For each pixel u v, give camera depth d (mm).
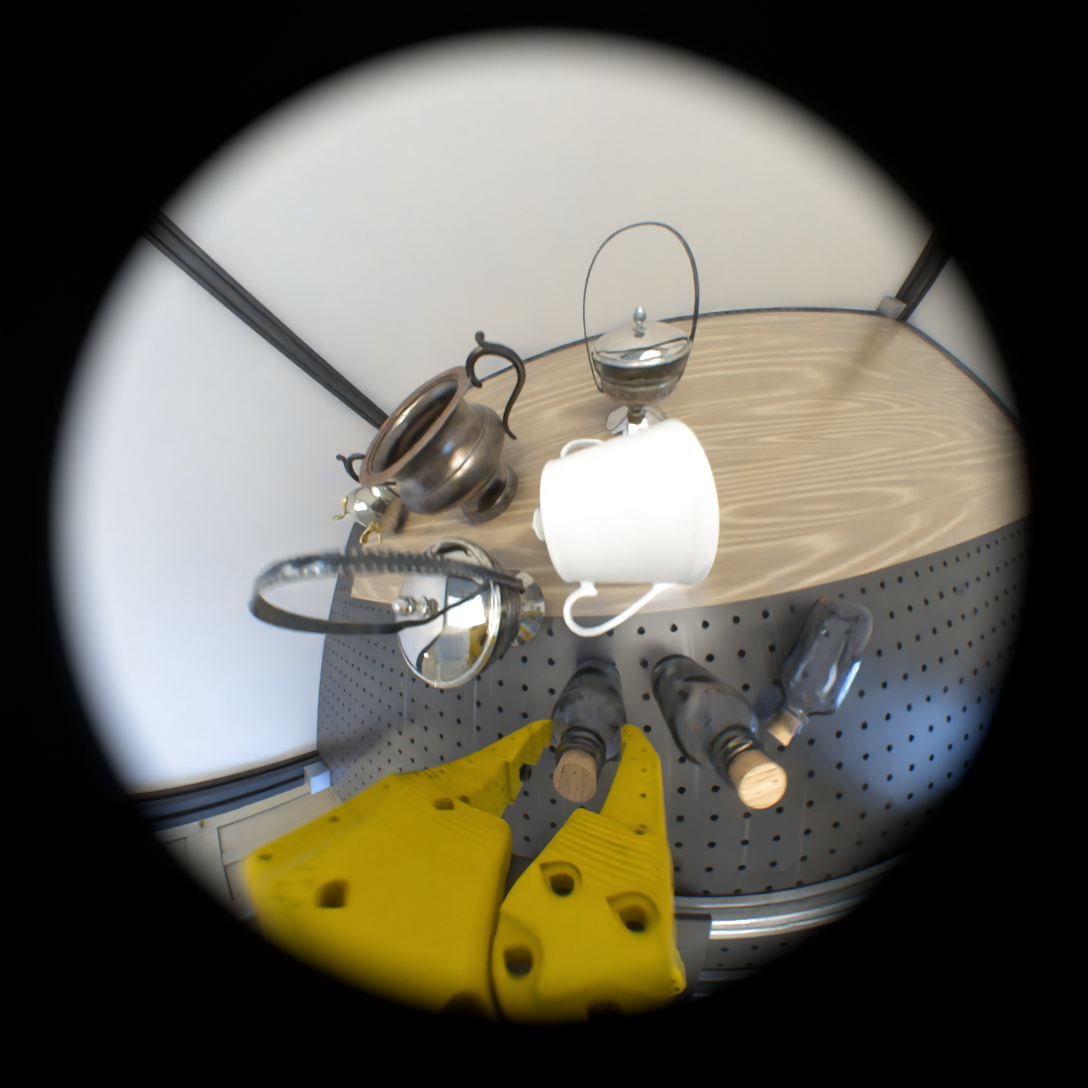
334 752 179
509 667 155
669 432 77
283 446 249
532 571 182
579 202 129
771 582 104
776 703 75
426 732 153
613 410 212
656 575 87
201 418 116
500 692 149
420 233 149
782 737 54
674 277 202
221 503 155
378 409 433
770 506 121
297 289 153
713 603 118
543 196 124
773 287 160
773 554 110
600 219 147
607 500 83
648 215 132
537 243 181
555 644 151
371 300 217
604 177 98
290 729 172
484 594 88
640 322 109
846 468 95
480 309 270
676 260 178
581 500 89
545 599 167
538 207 137
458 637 80
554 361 318
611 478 83
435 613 85
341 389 332
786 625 91
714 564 127
